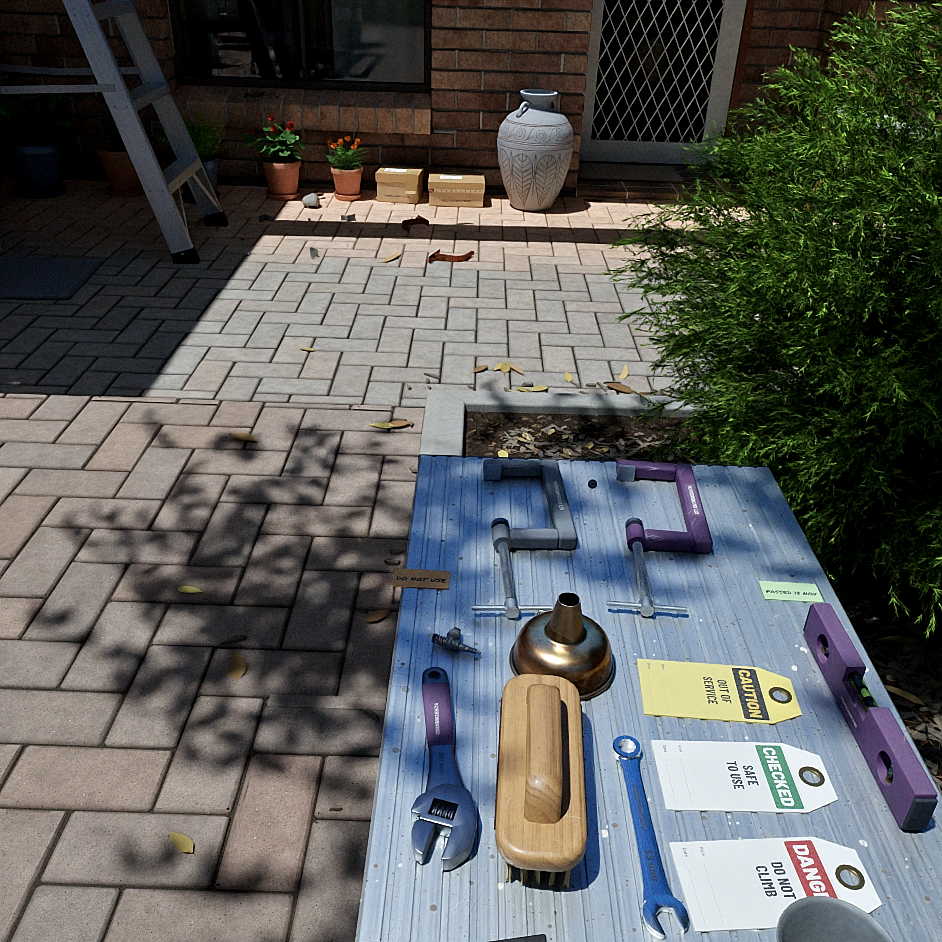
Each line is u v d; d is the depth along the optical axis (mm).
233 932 1124
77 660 1527
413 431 2267
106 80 3032
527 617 894
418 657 841
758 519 1059
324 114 4147
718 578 961
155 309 2925
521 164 3937
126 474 2049
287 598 1684
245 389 2441
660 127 4757
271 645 1576
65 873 1187
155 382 2461
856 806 710
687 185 4480
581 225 3929
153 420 2274
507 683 753
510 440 2148
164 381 2468
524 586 937
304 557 1798
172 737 1389
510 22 3975
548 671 792
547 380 2547
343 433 2254
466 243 3651
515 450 2107
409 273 3312
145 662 1528
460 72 4078
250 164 4307
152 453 2132
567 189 4345
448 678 818
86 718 1418
